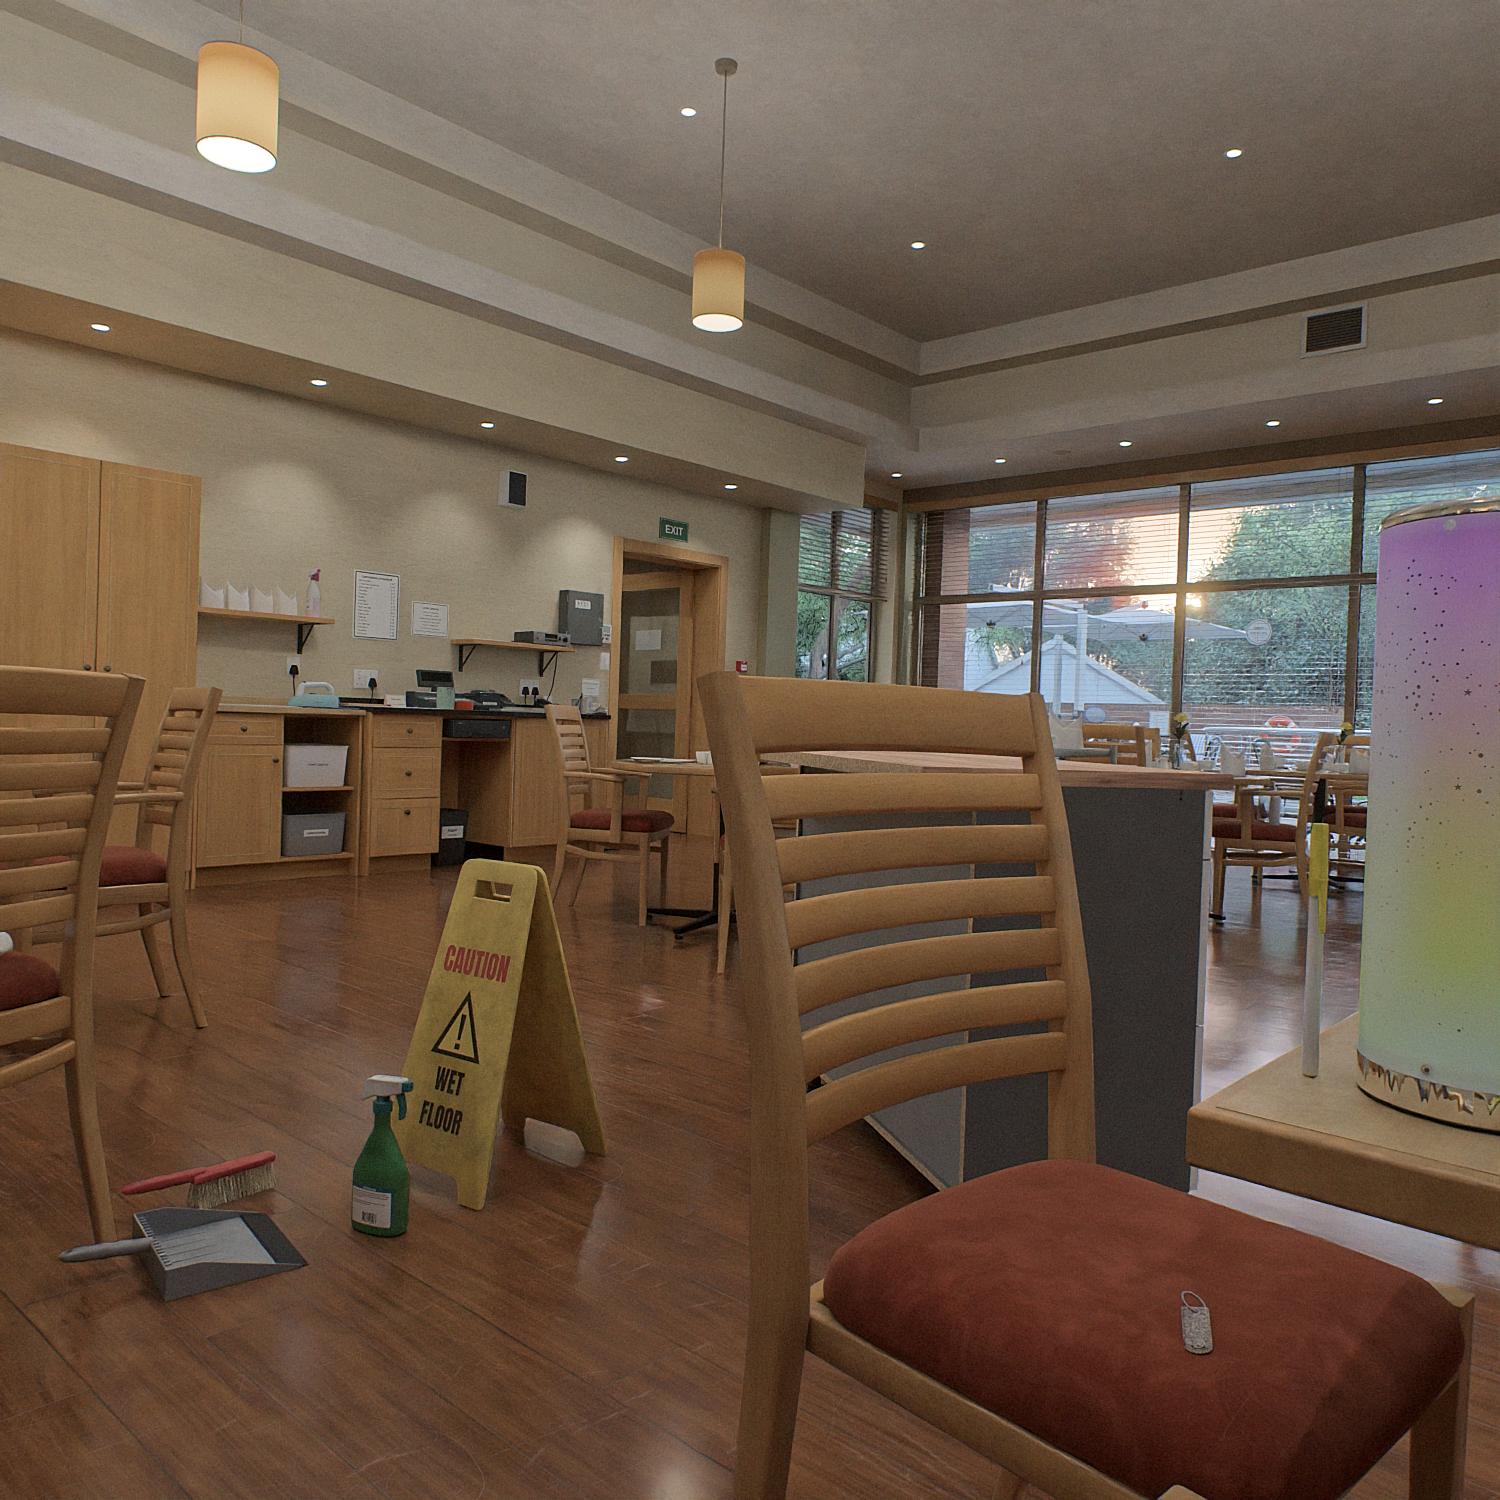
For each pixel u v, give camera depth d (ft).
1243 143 20.134
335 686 22.325
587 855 16.949
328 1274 6.195
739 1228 6.929
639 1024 11.450
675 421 25.514
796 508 31.082
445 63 18.503
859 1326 3.143
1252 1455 2.445
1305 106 18.891
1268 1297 2.983
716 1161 7.968
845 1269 3.248
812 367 29.181
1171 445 29.318
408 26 17.535
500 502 24.865
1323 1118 1.977
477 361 21.691
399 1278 6.178
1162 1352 2.713
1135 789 6.712
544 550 25.899
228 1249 6.411
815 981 3.457
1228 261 25.148
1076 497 35.214
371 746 20.869
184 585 18.429
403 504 23.265
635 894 19.825
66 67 16.616
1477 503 1.939
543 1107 8.199
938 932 6.971
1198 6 16.398
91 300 16.814
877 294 27.783
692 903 19.070
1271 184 21.588
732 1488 4.582
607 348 23.135
